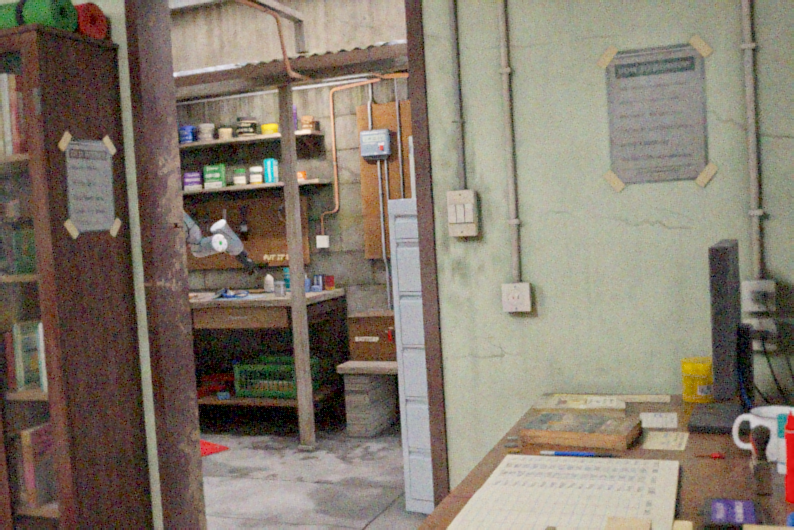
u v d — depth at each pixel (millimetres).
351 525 3376
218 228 4709
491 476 1403
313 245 5298
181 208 2669
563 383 2118
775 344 1905
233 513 3603
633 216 2028
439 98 2183
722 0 1923
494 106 2132
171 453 2571
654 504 1211
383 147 5002
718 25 1930
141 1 2515
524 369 2151
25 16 2326
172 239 2619
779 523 1143
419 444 3453
